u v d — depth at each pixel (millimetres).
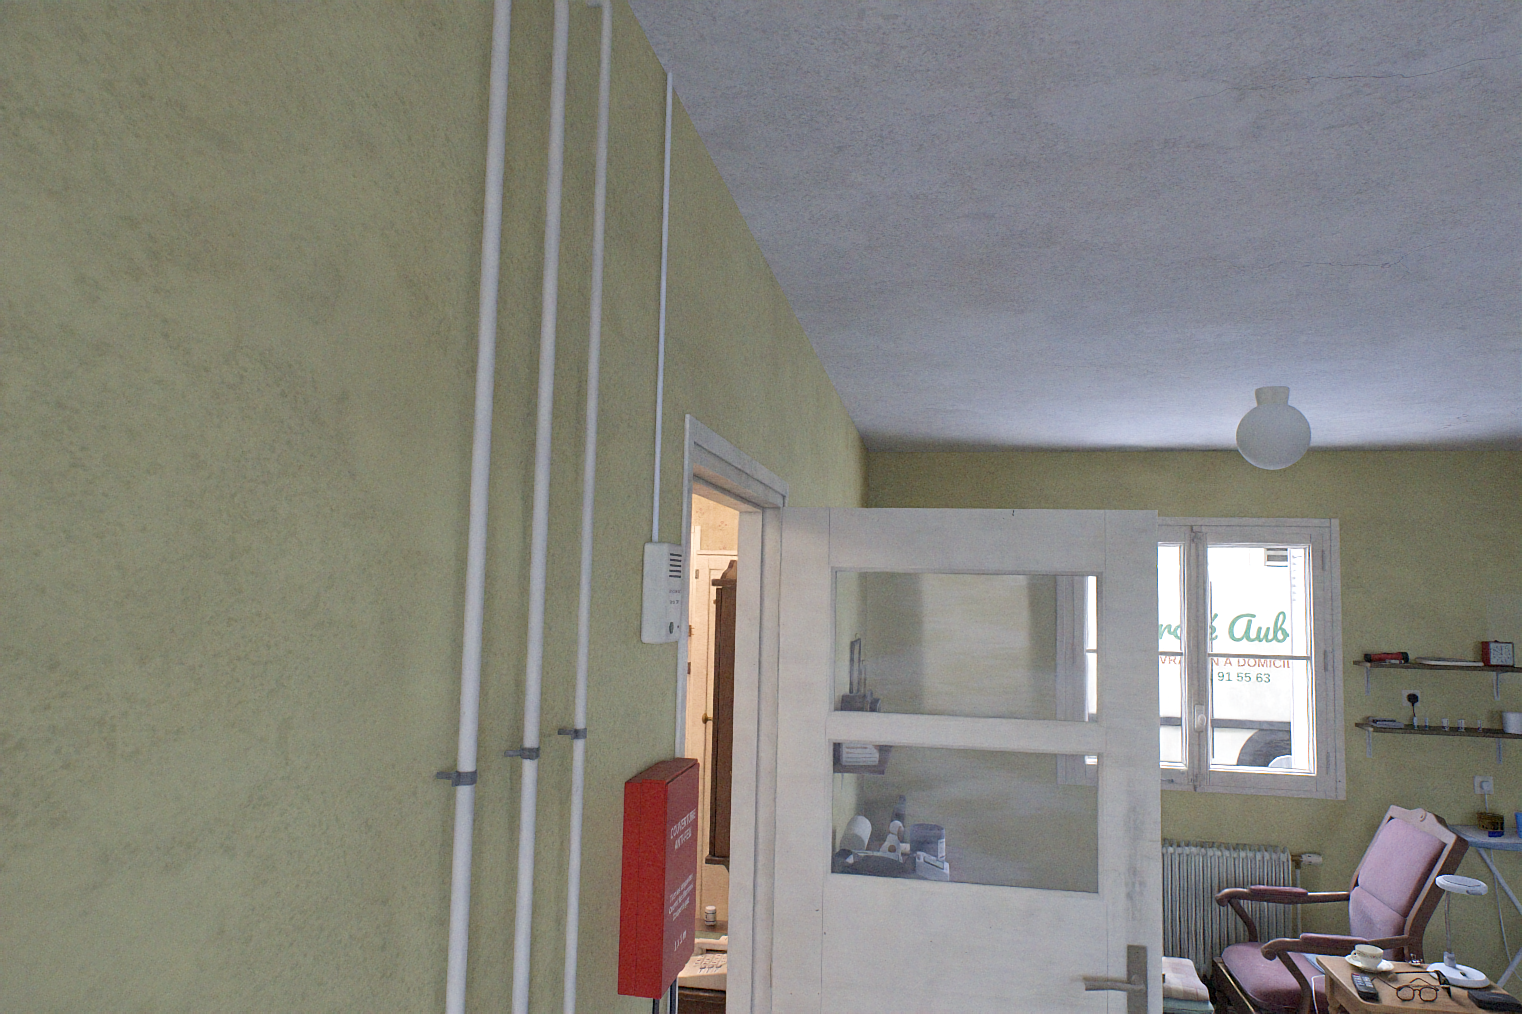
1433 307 2348
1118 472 4798
